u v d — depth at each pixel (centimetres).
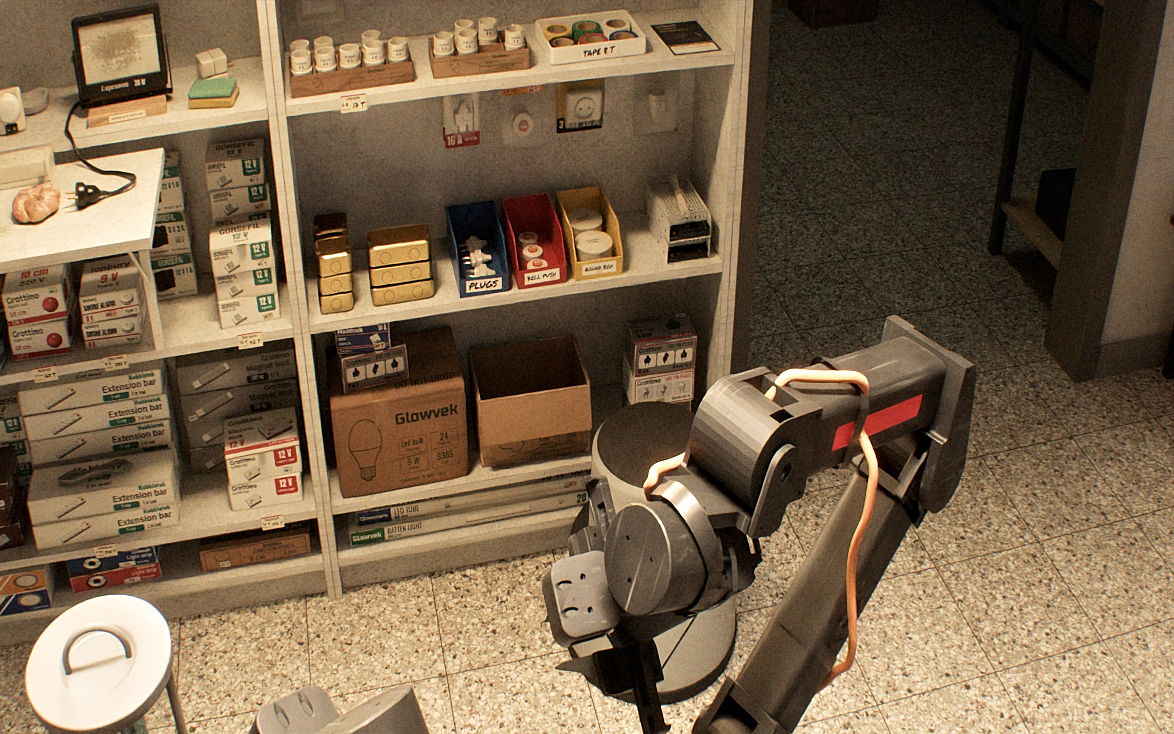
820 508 290.5
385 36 235.8
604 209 257.2
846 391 86.5
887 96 474.7
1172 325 331.8
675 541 77.2
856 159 431.6
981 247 385.7
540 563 276.1
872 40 520.2
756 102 263.9
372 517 264.2
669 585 76.7
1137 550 278.3
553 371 277.6
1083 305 320.7
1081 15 483.8
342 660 253.2
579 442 267.7
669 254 252.8
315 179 245.7
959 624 261.4
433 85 218.7
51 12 215.4
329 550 260.8
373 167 247.9
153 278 220.3
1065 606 264.9
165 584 254.3
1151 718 239.6
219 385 253.1
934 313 355.7
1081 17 484.0
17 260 180.8
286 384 256.9
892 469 99.3
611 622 82.2
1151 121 296.1
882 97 473.9
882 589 269.8
